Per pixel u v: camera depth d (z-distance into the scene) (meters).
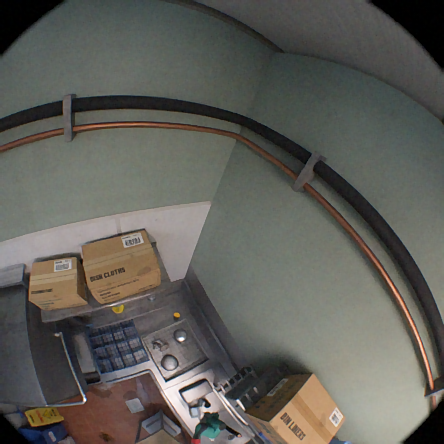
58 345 0.549
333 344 0.452
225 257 0.964
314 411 0.333
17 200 0.309
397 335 0.241
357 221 0.366
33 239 0.453
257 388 0.541
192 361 1.298
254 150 0.627
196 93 0.440
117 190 0.588
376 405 0.201
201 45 0.290
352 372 0.359
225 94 0.484
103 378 0.883
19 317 0.342
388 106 0.181
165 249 1.092
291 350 0.640
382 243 0.307
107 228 0.696
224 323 1.149
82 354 0.980
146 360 1.103
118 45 0.191
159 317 1.509
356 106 0.260
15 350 0.230
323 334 0.493
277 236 0.632
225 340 1.203
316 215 0.478
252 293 0.823
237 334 1.028
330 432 0.233
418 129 0.136
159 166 0.615
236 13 0.165
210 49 0.311
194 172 0.732
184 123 0.519
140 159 0.546
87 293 0.646
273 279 0.688
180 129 0.532
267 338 0.777
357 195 0.315
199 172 0.747
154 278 0.738
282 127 0.491
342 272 0.426
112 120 0.377
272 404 0.408
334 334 0.452
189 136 0.574
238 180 0.747
